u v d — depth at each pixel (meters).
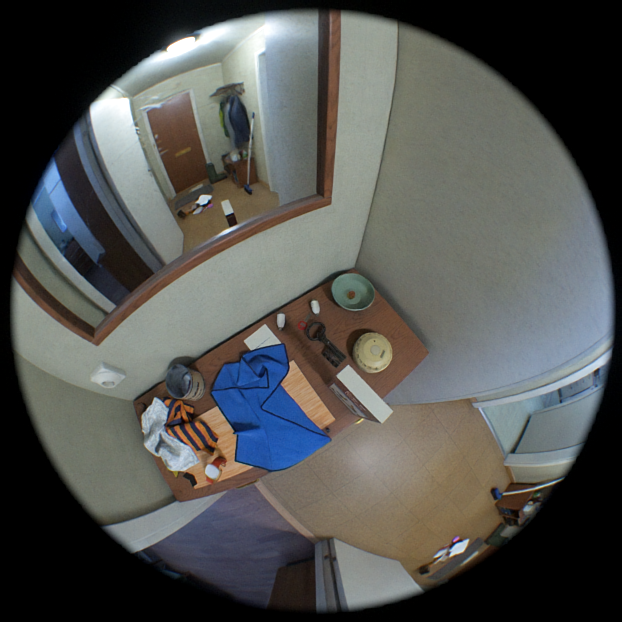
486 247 0.225
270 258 0.383
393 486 0.824
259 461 0.347
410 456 0.924
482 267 0.252
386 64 0.089
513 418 0.886
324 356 0.468
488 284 0.254
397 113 0.191
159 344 0.343
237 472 0.328
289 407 0.411
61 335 0.110
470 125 0.107
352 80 0.126
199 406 0.406
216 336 0.472
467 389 0.406
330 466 0.931
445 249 0.313
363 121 0.209
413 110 0.163
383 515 0.702
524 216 0.126
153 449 0.284
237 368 0.449
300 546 0.571
